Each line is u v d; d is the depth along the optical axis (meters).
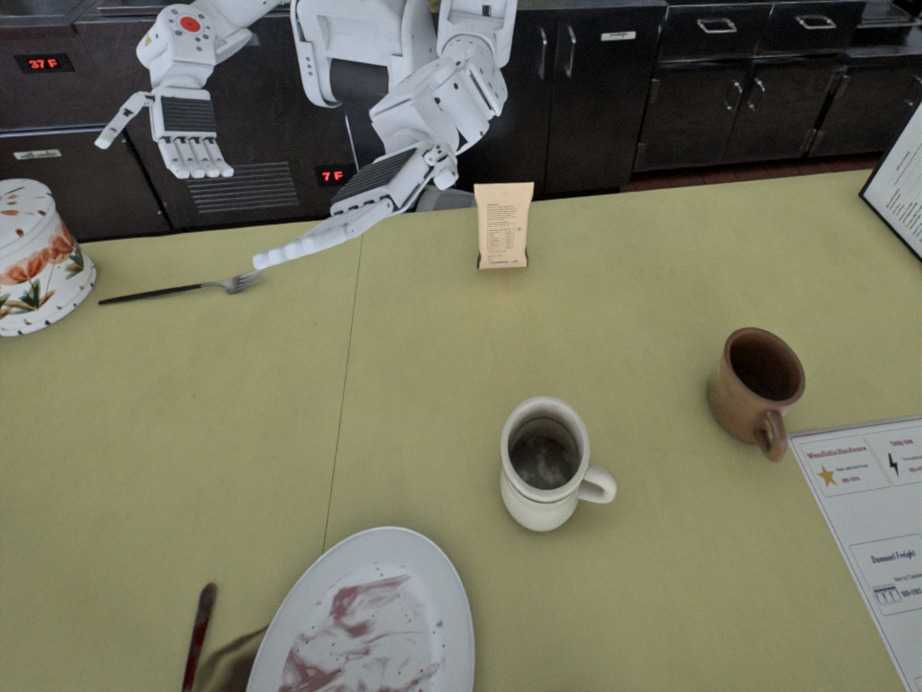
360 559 0.506
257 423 0.611
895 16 2.103
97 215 1.734
